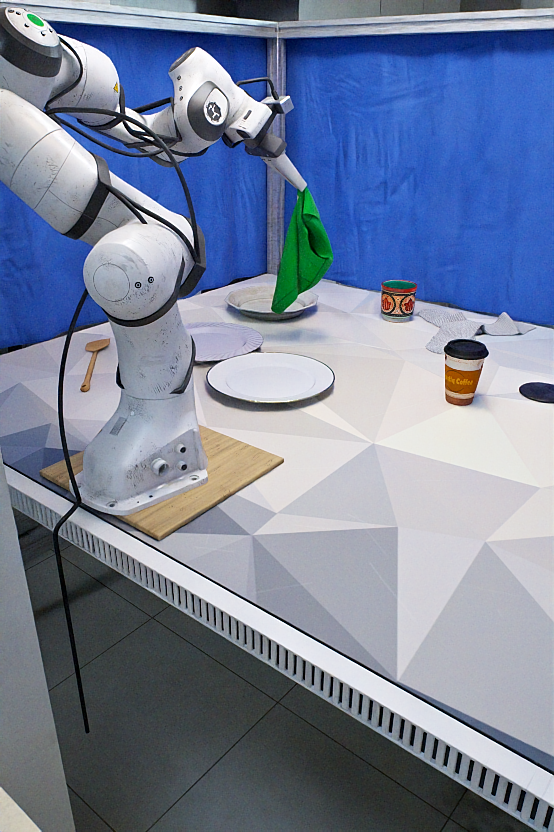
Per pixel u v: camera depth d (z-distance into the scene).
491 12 1.572
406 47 1.785
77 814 1.329
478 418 1.299
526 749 0.656
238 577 0.879
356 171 1.986
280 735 1.492
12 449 1.177
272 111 1.387
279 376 1.457
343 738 1.487
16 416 1.292
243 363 1.501
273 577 0.879
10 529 0.677
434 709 0.700
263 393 1.377
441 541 0.951
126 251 0.852
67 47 1.047
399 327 1.775
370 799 1.361
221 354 1.543
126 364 0.993
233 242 2.140
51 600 1.873
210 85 1.256
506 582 0.874
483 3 3.831
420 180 1.888
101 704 1.563
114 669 1.656
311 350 1.619
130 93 1.672
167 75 1.742
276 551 0.928
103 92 1.098
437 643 0.778
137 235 0.879
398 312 1.786
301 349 1.625
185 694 1.590
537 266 1.756
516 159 1.710
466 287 1.899
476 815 1.333
